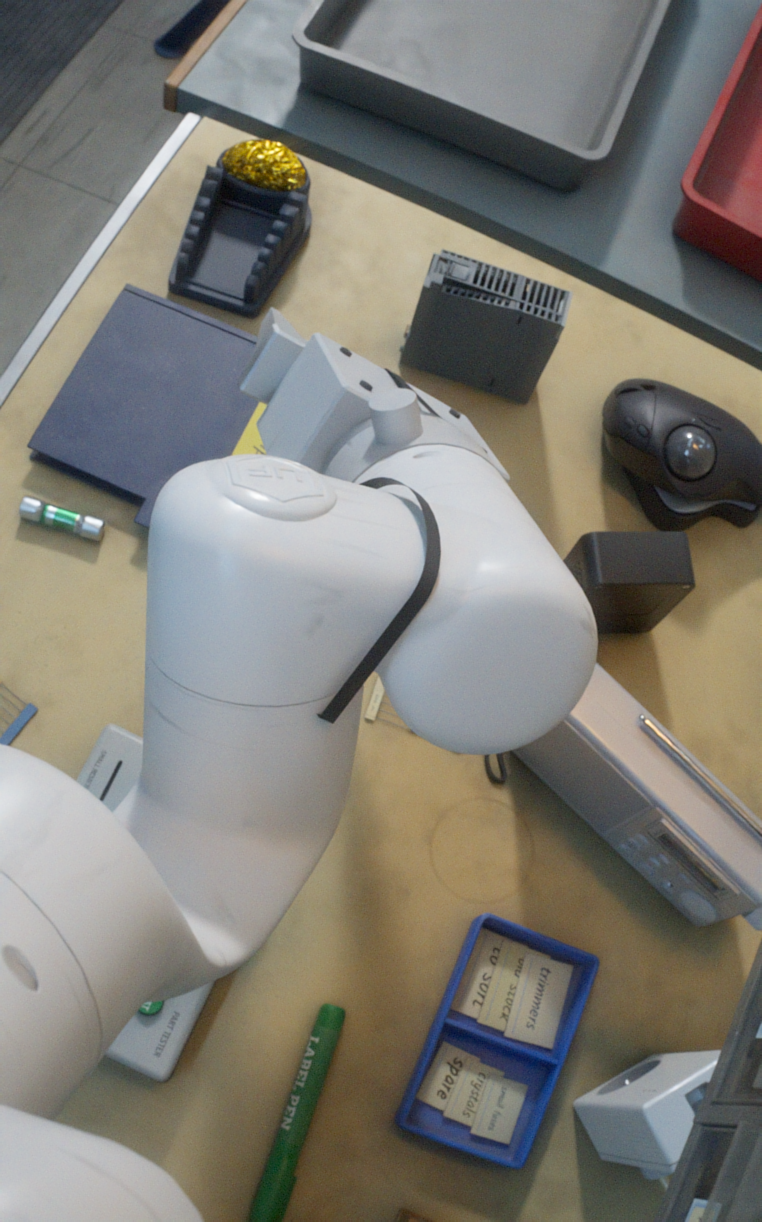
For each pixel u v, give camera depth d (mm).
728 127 1009
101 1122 642
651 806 655
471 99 971
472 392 830
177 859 407
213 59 951
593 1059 695
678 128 1001
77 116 1833
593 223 948
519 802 741
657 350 866
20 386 783
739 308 942
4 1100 232
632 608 744
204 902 390
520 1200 660
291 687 391
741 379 870
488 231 948
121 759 680
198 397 780
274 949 691
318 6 910
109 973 268
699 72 1032
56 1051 249
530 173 944
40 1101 245
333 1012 670
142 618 744
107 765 677
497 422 825
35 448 752
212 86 941
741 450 784
